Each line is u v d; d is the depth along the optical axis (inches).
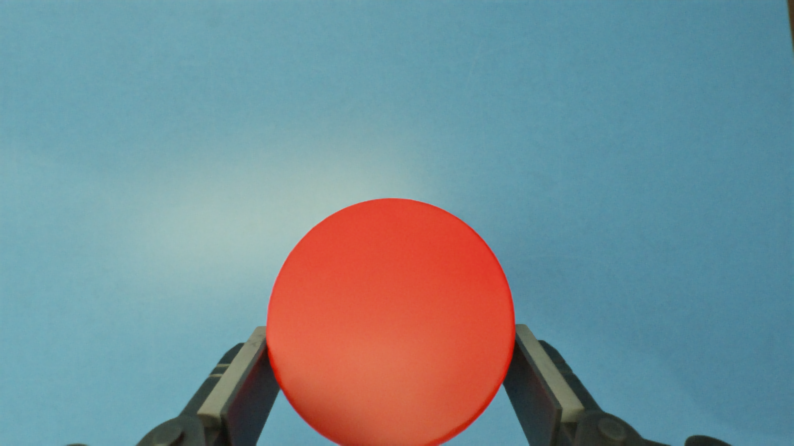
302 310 3.92
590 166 12.95
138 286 12.41
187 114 12.37
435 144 12.72
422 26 12.62
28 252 12.25
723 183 13.15
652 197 13.06
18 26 12.10
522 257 12.91
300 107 12.51
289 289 4.02
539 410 3.29
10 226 12.21
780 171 13.23
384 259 4.09
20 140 12.17
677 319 13.18
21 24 12.10
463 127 12.74
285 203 12.55
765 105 13.16
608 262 13.04
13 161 12.17
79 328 12.36
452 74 12.70
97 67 12.22
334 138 12.58
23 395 12.33
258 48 12.42
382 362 3.67
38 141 12.19
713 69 13.06
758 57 13.12
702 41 13.02
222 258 12.50
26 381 12.32
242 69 12.41
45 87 12.17
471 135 12.76
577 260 12.99
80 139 12.25
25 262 12.25
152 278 12.42
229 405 2.97
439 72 12.68
